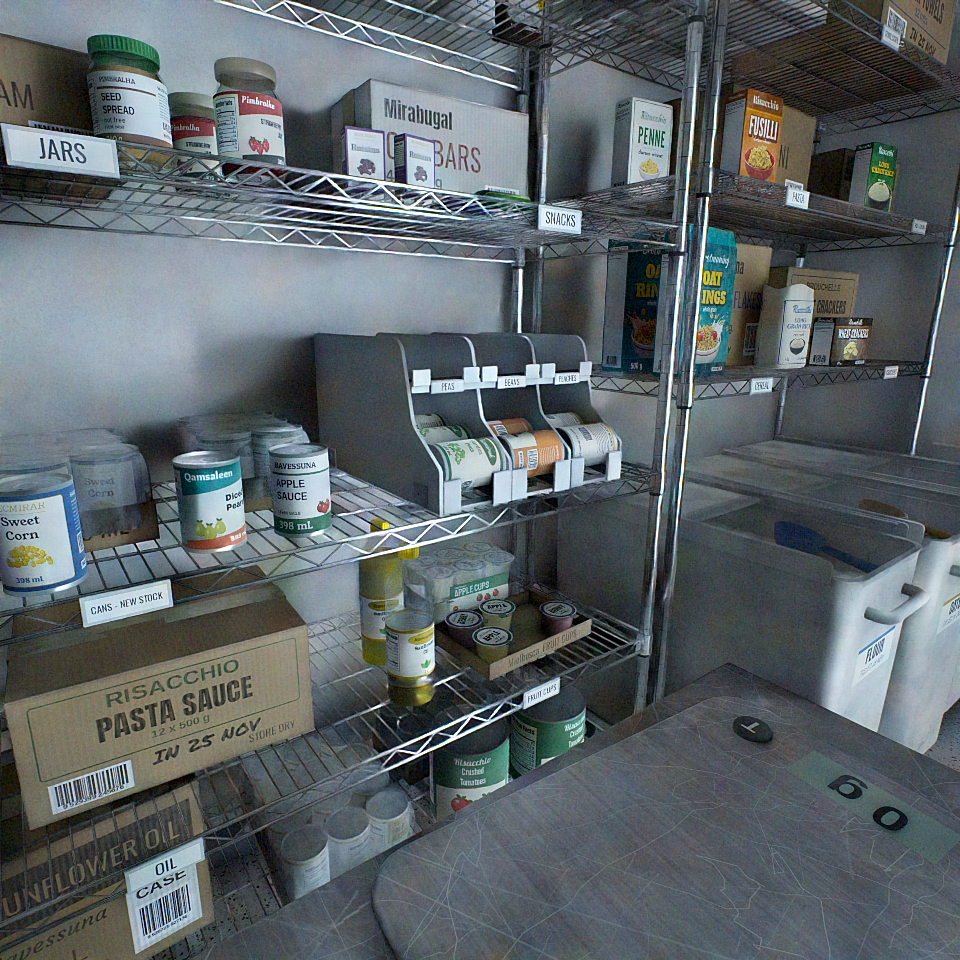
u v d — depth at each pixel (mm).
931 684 1411
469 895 219
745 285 1574
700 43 992
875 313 1989
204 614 936
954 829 250
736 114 1259
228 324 1096
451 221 1031
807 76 1596
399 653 989
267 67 697
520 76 1302
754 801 263
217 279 1070
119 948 910
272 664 894
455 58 1247
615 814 256
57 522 626
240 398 1134
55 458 734
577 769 281
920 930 208
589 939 204
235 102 686
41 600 1012
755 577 1178
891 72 1565
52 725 752
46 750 755
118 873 710
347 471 1124
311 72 1092
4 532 607
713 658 1284
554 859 234
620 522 1421
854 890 222
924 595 1155
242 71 683
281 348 1160
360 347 1013
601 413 1721
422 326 1328
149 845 909
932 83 1635
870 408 2040
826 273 1808
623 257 1331
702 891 222
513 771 1311
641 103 1297
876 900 219
